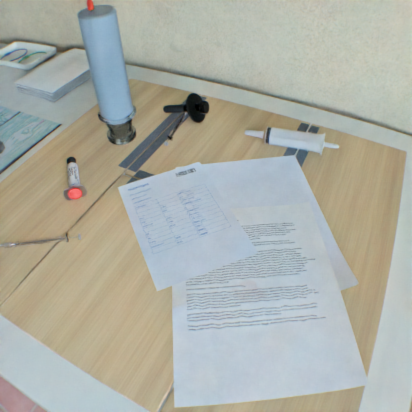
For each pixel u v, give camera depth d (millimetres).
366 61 661
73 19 926
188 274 458
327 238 496
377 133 691
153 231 509
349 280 438
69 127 694
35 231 512
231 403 351
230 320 415
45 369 386
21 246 493
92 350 391
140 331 407
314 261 467
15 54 1000
